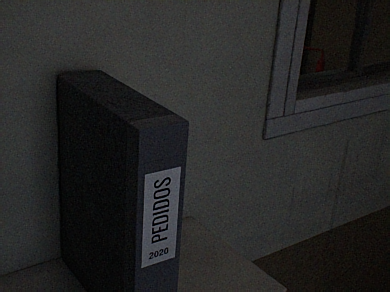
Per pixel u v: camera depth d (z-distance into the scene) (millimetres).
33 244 921
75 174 832
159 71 946
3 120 812
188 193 1093
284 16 1061
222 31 997
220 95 1050
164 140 665
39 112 841
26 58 799
